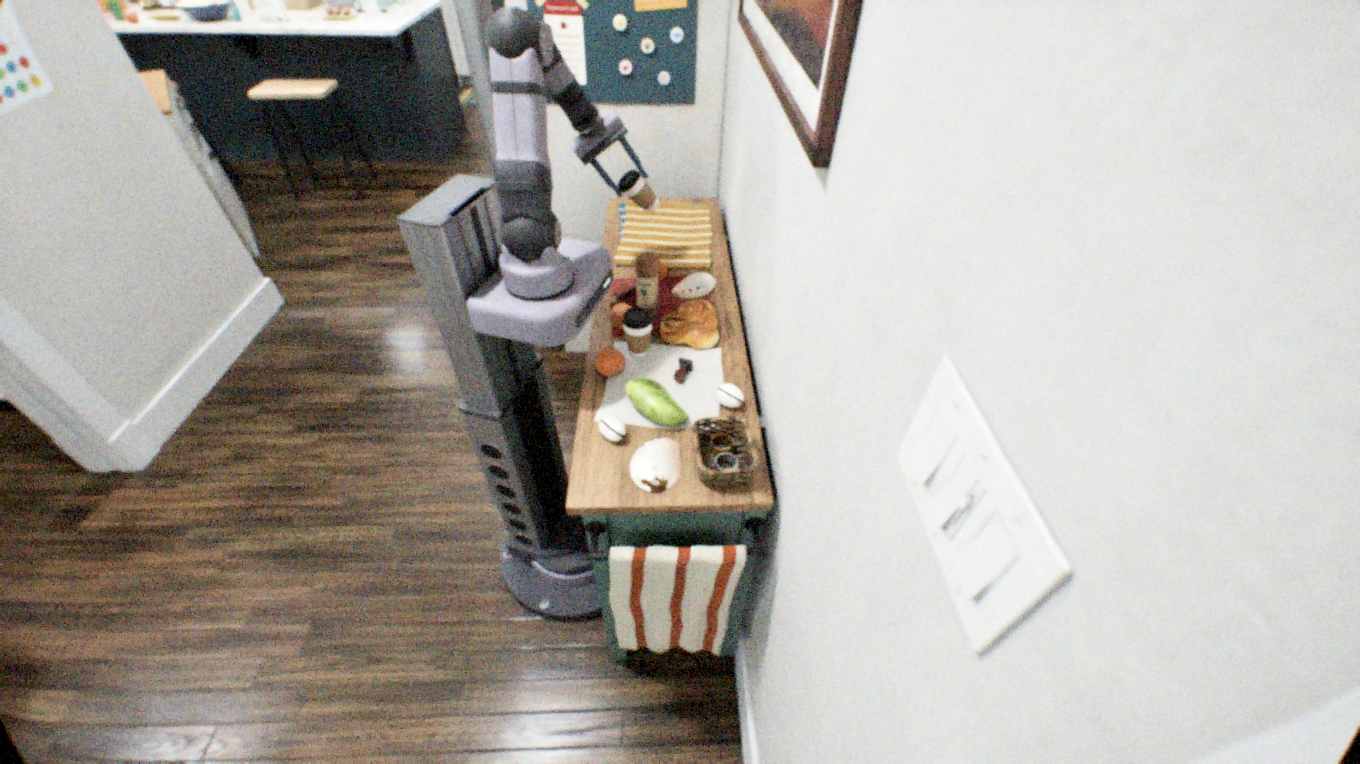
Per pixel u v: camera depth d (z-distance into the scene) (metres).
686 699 1.473
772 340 1.061
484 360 1.112
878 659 0.546
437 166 3.966
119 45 1.934
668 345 1.270
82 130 1.806
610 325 1.321
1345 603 0.168
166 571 1.705
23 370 1.626
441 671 1.511
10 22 1.550
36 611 1.601
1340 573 0.170
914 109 0.456
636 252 1.560
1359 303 0.165
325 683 1.483
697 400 1.143
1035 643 0.313
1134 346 0.246
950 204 0.402
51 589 1.652
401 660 1.530
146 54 3.474
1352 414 0.167
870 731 0.569
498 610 1.638
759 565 1.230
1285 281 0.186
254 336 2.536
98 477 1.953
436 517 1.865
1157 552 0.235
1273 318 0.190
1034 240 0.311
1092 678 0.272
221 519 1.841
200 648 1.542
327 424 2.158
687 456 1.036
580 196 1.985
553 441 1.533
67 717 1.403
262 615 1.612
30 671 1.478
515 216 0.921
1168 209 0.229
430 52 3.758
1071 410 0.284
